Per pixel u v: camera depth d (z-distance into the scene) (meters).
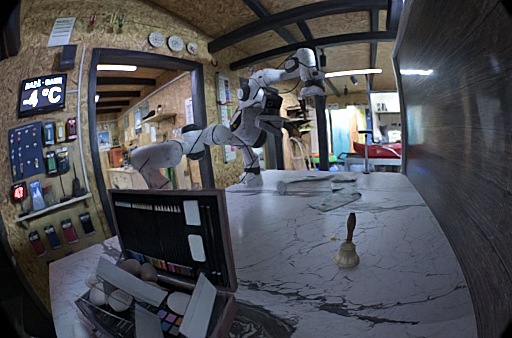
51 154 0.643
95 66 0.887
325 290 0.369
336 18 1.561
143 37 1.201
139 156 0.666
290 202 0.977
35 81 0.429
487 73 0.125
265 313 0.326
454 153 0.385
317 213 0.805
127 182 3.045
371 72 3.095
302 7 1.256
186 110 2.572
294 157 4.011
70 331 0.127
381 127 3.066
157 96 2.984
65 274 0.319
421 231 0.480
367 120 5.247
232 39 1.716
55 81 0.593
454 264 0.265
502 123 0.116
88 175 0.966
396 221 0.598
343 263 0.440
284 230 0.696
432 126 0.578
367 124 5.277
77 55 0.716
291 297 0.366
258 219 0.815
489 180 0.182
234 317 0.315
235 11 1.497
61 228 0.717
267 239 0.644
